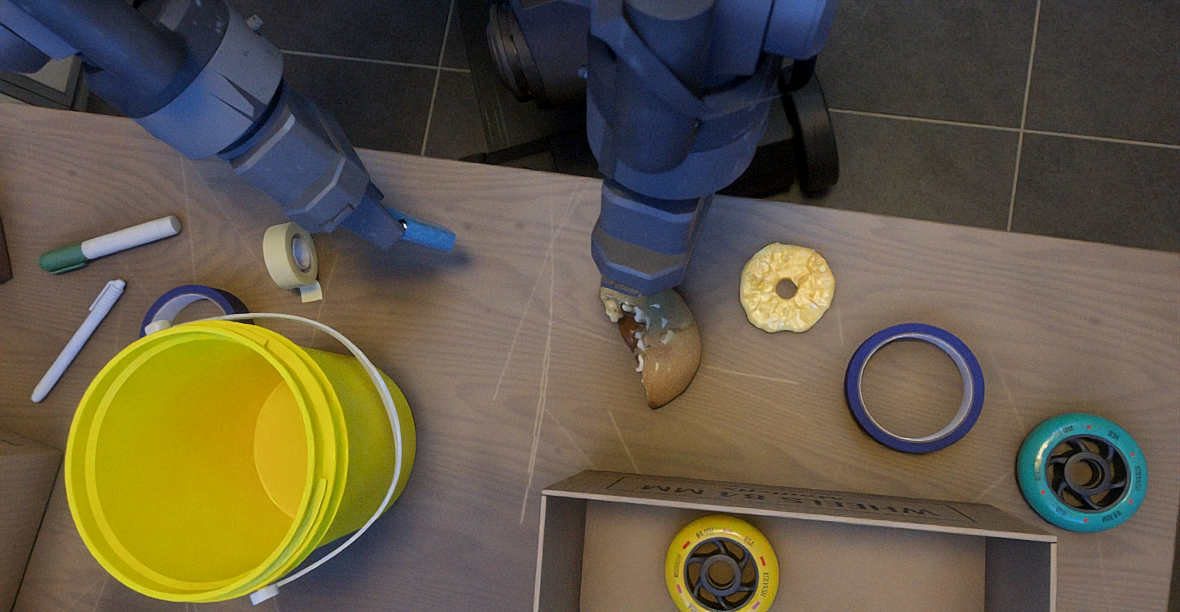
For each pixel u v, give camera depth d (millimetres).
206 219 802
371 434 643
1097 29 1450
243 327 584
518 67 946
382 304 762
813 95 1321
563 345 729
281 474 755
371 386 685
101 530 578
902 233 691
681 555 666
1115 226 1409
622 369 718
